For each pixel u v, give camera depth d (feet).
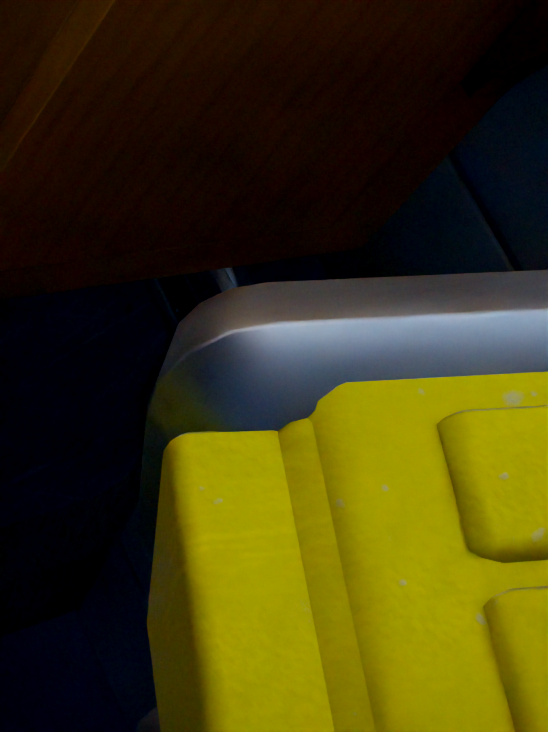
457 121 0.668
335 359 0.231
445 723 0.202
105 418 2.767
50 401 2.619
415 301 0.238
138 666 3.346
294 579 0.216
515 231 2.033
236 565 0.217
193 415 0.232
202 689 0.208
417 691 0.205
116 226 0.620
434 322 0.234
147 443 0.244
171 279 2.160
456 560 0.216
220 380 0.231
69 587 3.430
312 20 0.561
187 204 0.629
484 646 0.209
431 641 0.209
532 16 0.614
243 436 0.228
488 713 0.204
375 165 0.669
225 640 0.210
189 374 0.233
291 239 0.692
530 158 1.973
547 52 0.613
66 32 0.522
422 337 0.234
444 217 2.140
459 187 2.098
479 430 0.225
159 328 2.569
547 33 0.611
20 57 0.540
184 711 0.222
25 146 0.549
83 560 3.330
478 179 2.065
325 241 0.708
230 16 0.538
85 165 0.575
